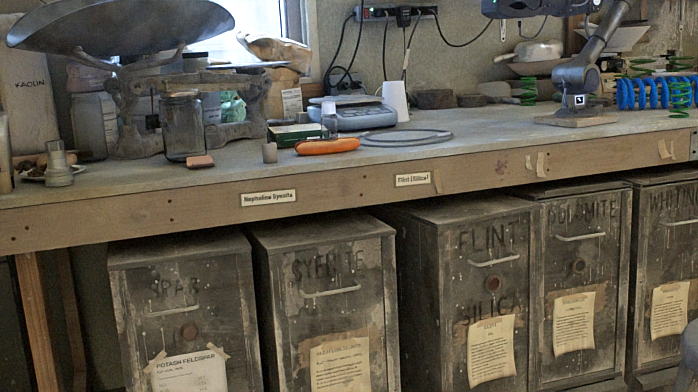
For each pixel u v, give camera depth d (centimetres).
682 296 179.3
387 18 213.2
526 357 163.9
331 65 219.9
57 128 166.2
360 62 225.9
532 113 201.0
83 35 141.0
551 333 170.8
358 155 146.4
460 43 236.4
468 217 148.6
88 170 147.0
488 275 154.2
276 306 136.7
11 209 123.9
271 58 202.3
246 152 158.8
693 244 177.2
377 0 223.6
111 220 130.2
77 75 163.3
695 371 118.2
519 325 161.1
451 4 232.5
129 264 129.7
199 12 154.1
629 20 257.6
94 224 129.3
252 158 150.2
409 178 149.1
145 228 132.6
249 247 136.6
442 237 145.8
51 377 136.0
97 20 139.4
